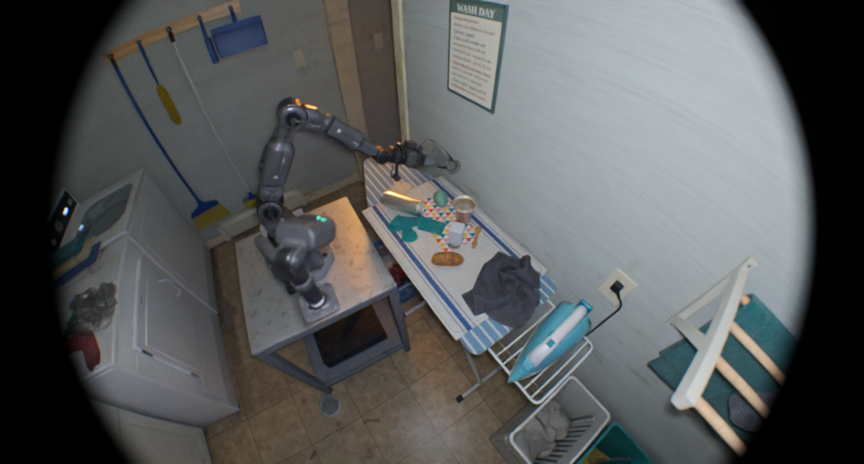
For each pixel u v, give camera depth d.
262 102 1.675
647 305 0.613
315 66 1.732
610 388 0.852
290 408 1.330
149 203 1.293
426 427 1.295
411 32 0.938
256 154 1.876
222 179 1.821
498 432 1.157
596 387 0.922
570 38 0.498
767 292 0.342
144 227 1.160
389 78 2.121
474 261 0.921
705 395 0.430
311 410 1.332
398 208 1.039
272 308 0.892
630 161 0.517
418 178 1.216
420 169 1.413
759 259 0.346
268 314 0.877
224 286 1.833
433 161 0.945
